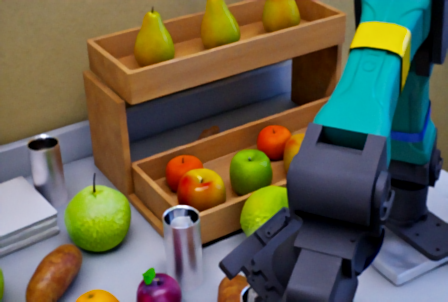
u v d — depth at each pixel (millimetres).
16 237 1056
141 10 1249
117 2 1218
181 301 940
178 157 1159
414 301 968
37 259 1053
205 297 981
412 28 685
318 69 1347
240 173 1118
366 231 626
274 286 721
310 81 1379
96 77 1158
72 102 1251
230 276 737
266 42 1163
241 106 1433
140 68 1063
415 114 879
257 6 1304
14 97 1188
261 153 1138
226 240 1084
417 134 913
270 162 1228
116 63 1079
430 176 1007
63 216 1140
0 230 1048
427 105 917
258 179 1119
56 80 1217
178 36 1239
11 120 1202
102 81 1265
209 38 1179
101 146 1204
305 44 1210
